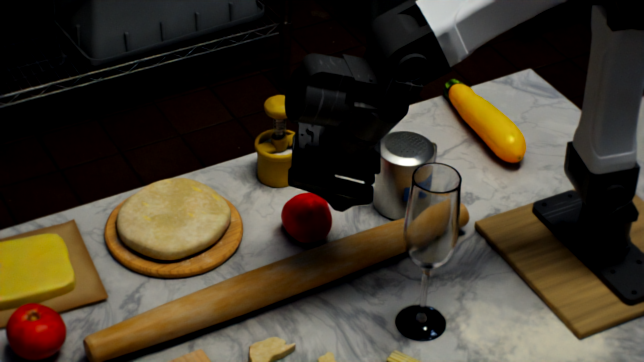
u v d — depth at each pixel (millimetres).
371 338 1482
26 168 3158
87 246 1590
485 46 3665
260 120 3346
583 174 1506
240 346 1465
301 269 1510
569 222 1624
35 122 3306
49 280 1507
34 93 3407
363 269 1574
